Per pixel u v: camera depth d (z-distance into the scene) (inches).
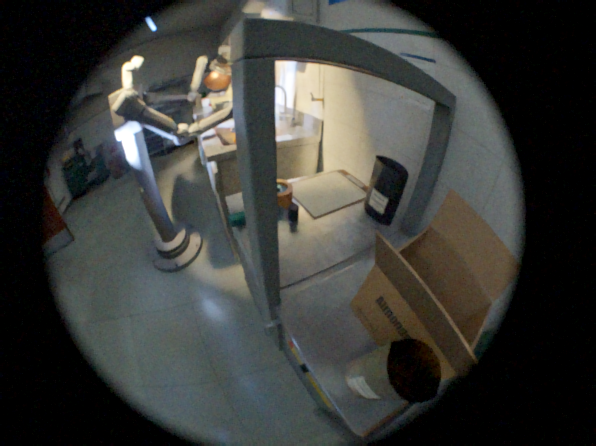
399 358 7.96
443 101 10.11
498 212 10.53
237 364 35.26
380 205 24.37
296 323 16.17
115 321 36.38
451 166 16.29
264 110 6.60
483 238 9.69
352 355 13.28
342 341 14.49
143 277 51.03
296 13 19.88
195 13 50.10
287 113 48.27
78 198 92.66
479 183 12.71
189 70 105.80
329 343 14.47
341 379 11.56
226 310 46.39
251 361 36.18
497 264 7.86
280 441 18.39
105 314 36.80
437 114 13.44
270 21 3.99
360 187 31.94
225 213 42.59
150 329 38.27
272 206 9.77
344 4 15.00
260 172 8.31
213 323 43.20
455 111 12.37
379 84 21.37
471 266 10.54
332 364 12.84
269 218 10.18
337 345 14.24
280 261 21.45
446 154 16.44
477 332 6.41
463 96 10.14
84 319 31.52
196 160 111.77
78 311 32.53
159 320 41.13
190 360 34.14
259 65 5.27
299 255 22.04
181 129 34.74
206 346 38.00
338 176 34.36
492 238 8.75
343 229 24.93
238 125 7.70
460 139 13.49
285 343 26.42
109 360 25.21
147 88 93.33
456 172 15.80
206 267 56.31
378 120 25.23
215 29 86.59
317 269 20.62
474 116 10.07
